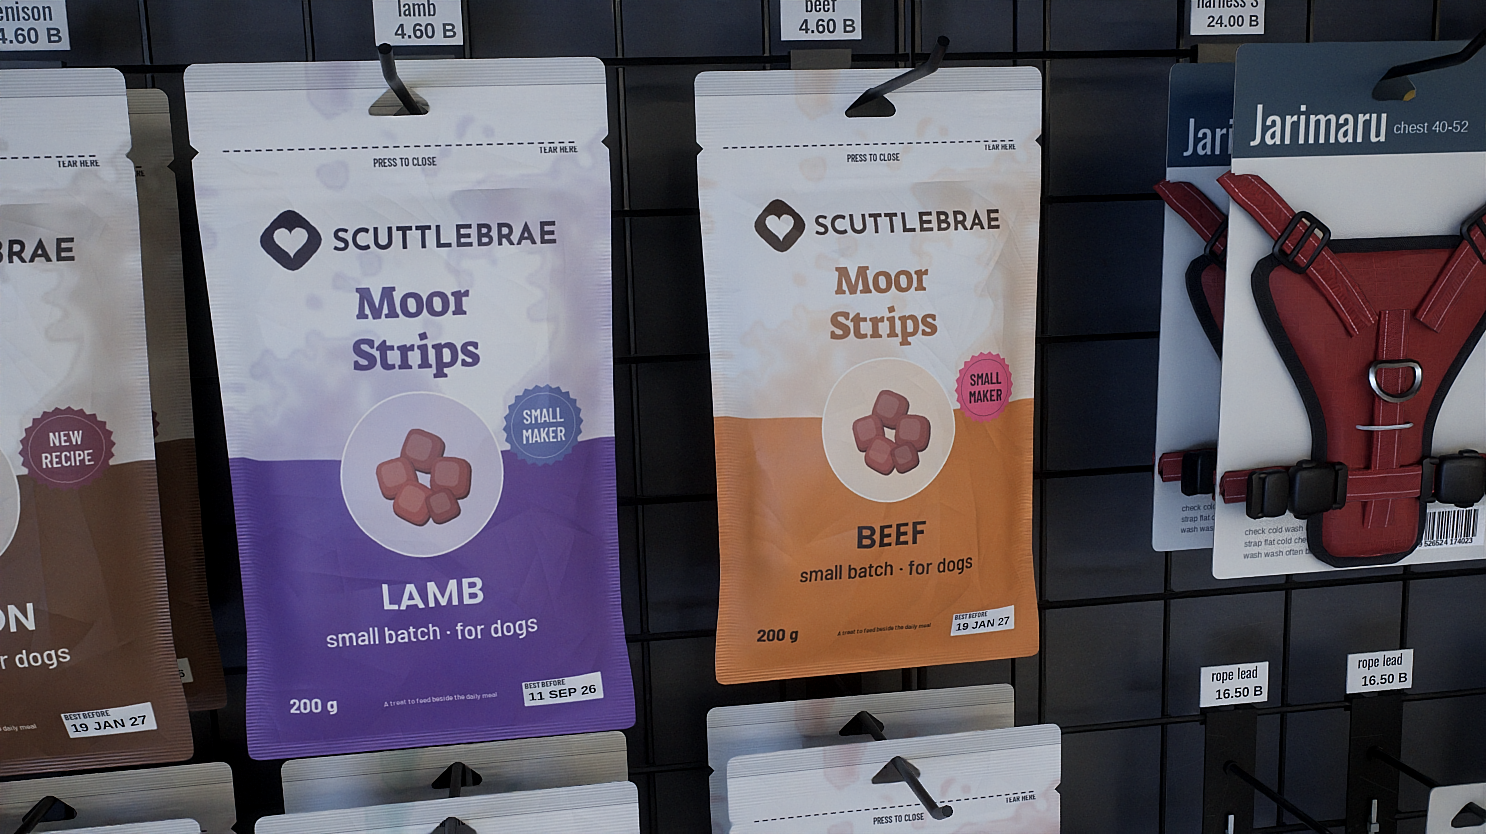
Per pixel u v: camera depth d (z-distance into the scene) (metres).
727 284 0.621
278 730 0.573
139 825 0.578
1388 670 0.831
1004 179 0.639
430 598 0.555
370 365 0.546
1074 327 0.828
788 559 0.631
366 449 0.543
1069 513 0.847
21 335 0.532
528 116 0.551
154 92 0.598
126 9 0.716
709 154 0.614
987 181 0.637
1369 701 0.834
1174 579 0.866
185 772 0.644
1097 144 0.812
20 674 0.546
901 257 0.625
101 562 0.549
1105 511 0.851
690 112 0.771
